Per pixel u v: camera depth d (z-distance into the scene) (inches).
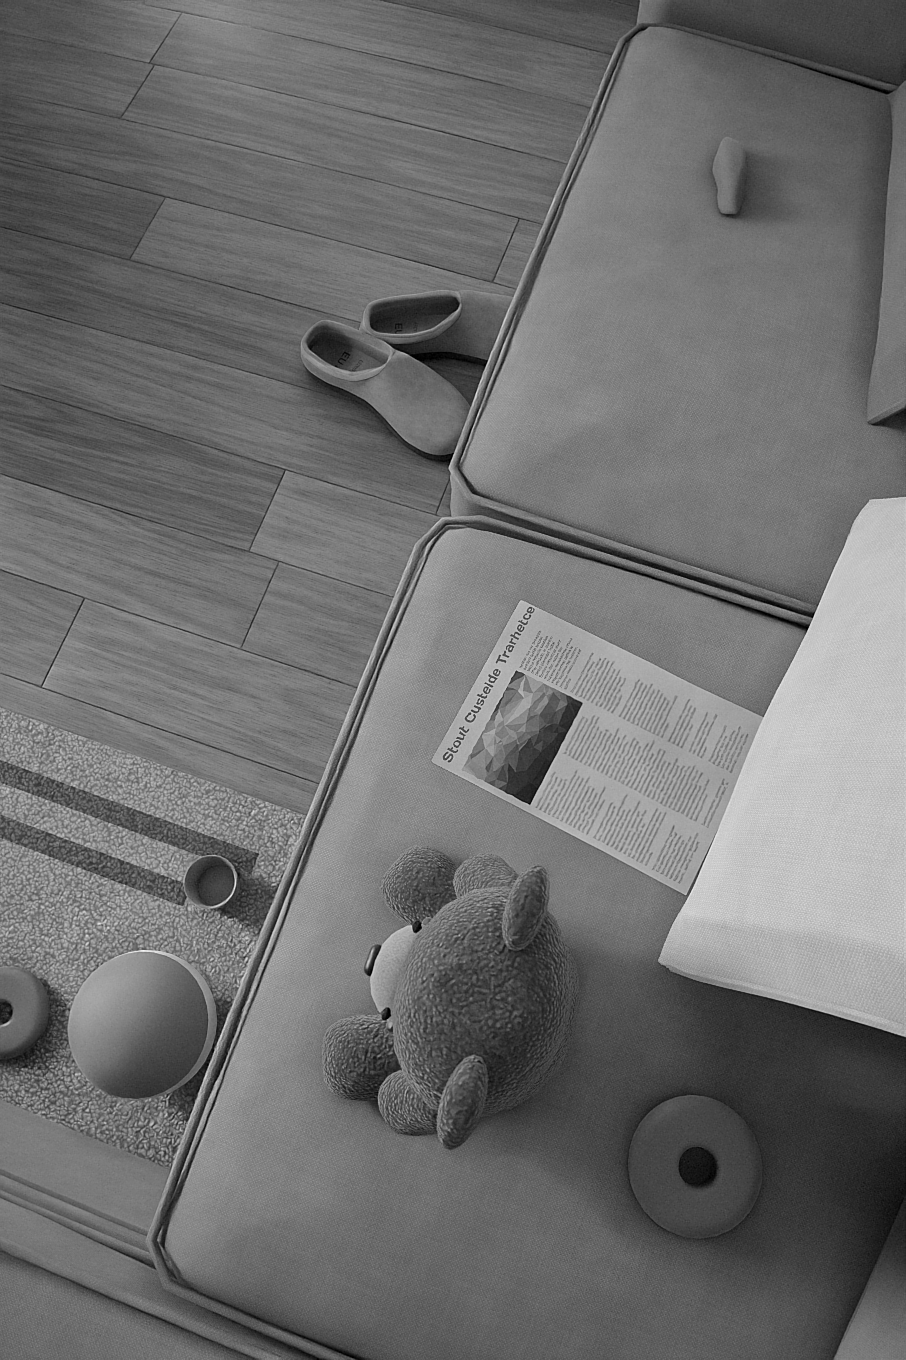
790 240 34.86
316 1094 26.06
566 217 35.71
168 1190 25.80
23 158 58.23
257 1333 25.13
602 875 27.69
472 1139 25.51
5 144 58.62
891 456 31.94
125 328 54.14
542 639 30.02
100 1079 37.23
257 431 52.00
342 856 28.37
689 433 32.06
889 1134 25.45
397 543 49.91
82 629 48.47
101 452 51.63
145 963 38.70
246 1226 24.99
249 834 45.04
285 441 51.80
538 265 35.34
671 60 37.78
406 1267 24.65
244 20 61.89
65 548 49.87
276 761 46.36
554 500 31.75
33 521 50.36
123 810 45.37
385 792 28.77
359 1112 25.85
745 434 32.09
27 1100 41.39
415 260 55.55
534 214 56.61
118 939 43.55
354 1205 25.02
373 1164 25.33
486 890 20.36
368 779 29.08
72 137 58.73
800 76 37.89
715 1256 24.59
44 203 57.07
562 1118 25.66
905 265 30.90
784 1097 25.87
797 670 27.22
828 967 21.93
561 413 32.31
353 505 50.59
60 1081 41.64
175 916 43.87
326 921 27.70
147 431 52.03
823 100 37.28
